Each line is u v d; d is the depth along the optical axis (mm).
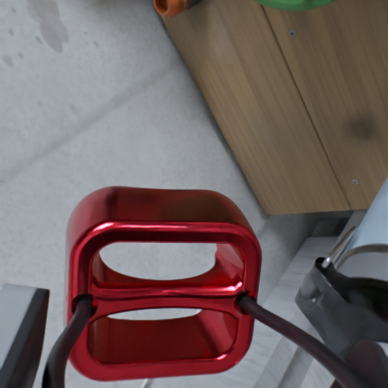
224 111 538
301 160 513
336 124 457
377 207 296
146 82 510
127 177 480
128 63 495
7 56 403
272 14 426
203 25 481
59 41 439
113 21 486
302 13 409
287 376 553
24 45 415
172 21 502
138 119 497
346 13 386
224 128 555
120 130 479
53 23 437
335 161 486
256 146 541
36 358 75
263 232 635
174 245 517
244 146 553
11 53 406
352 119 443
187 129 549
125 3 500
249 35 454
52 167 422
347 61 411
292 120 486
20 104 407
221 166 586
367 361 79
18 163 400
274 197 577
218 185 578
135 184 486
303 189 538
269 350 487
